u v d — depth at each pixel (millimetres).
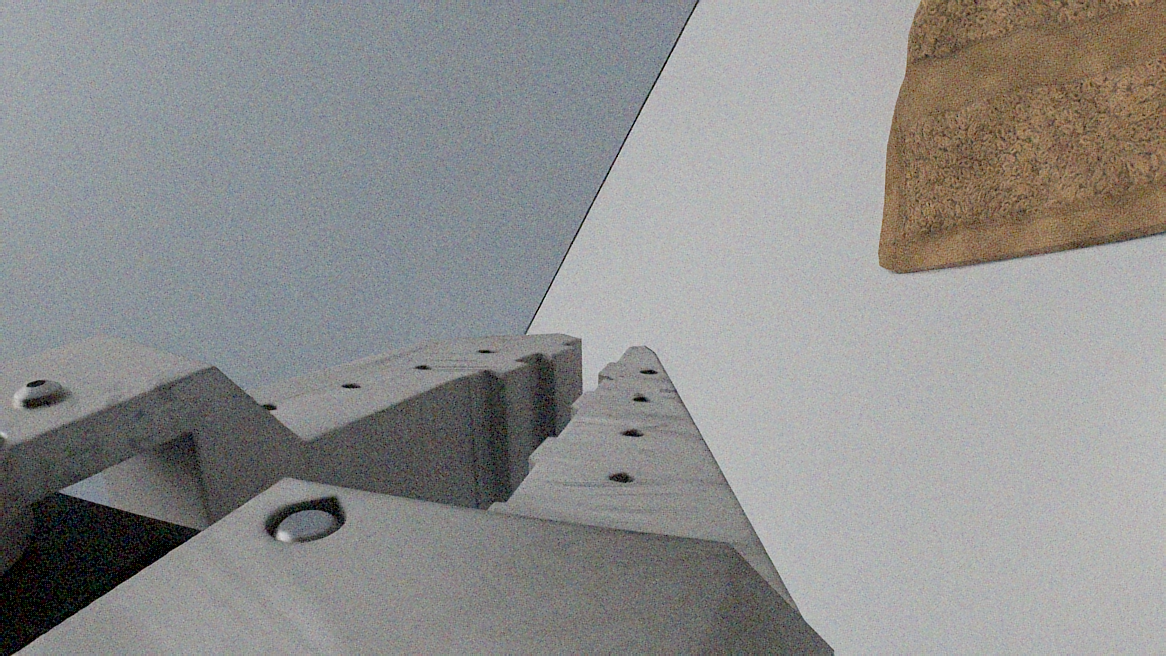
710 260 349
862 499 236
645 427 74
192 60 385
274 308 481
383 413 75
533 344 102
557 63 430
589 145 462
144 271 447
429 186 456
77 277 438
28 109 376
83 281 441
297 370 510
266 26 385
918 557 211
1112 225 176
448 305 506
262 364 502
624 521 56
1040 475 184
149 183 417
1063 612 167
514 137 450
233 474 59
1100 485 168
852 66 291
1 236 412
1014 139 207
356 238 466
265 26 385
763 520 275
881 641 214
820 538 248
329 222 456
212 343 485
